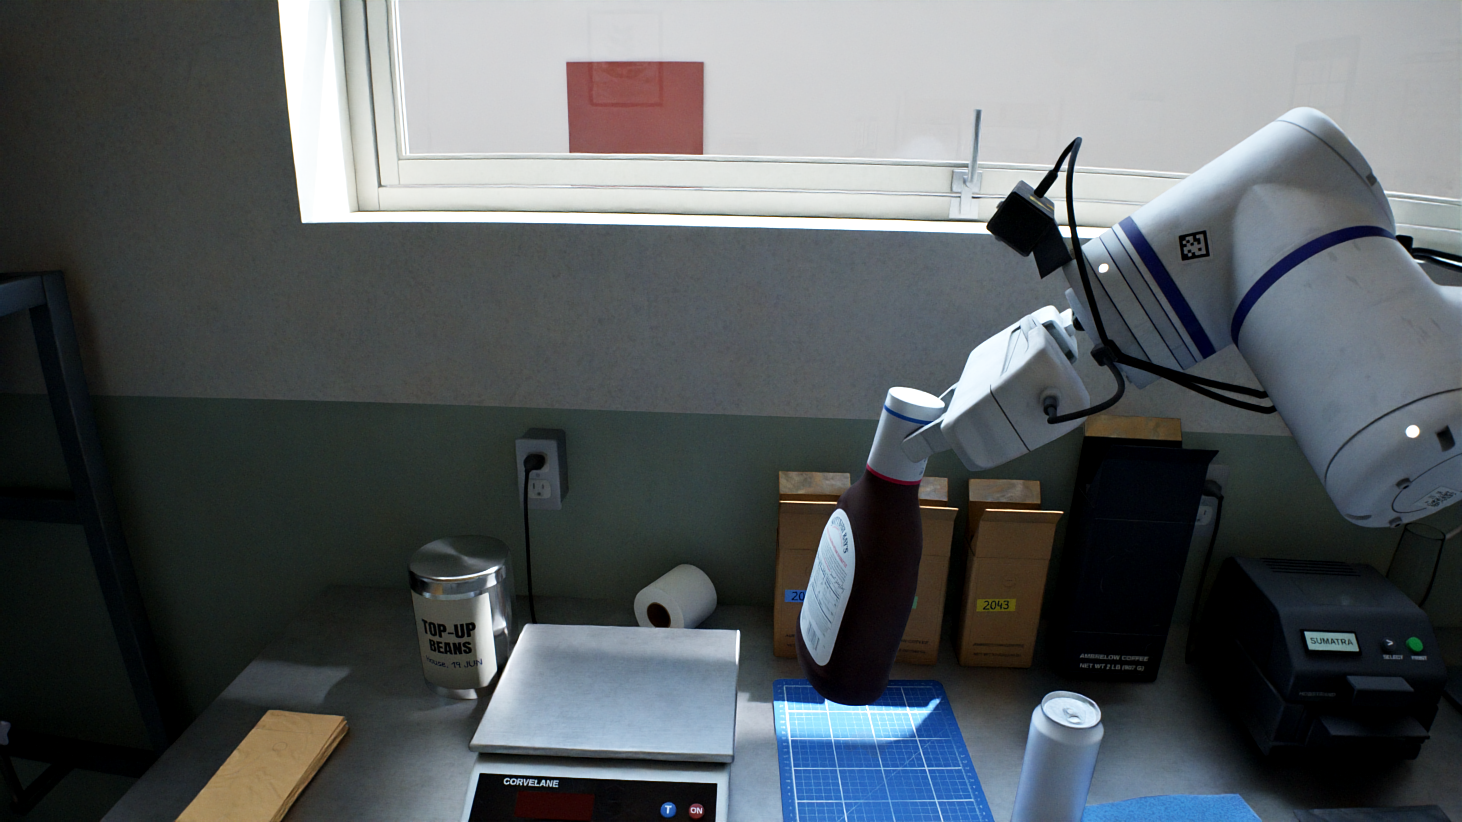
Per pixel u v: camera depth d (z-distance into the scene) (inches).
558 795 31.42
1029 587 41.73
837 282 41.98
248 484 48.34
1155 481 38.47
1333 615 36.07
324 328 44.53
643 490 46.84
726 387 44.34
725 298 42.62
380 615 47.20
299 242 42.88
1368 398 14.27
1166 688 41.81
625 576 48.94
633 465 46.32
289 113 40.47
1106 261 18.94
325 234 42.65
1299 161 16.52
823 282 42.02
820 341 43.12
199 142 41.20
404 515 48.39
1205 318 18.09
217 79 39.99
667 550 48.13
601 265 42.41
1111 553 39.97
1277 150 16.91
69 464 44.70
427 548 40.66
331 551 49.62
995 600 42.06
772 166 46.31
